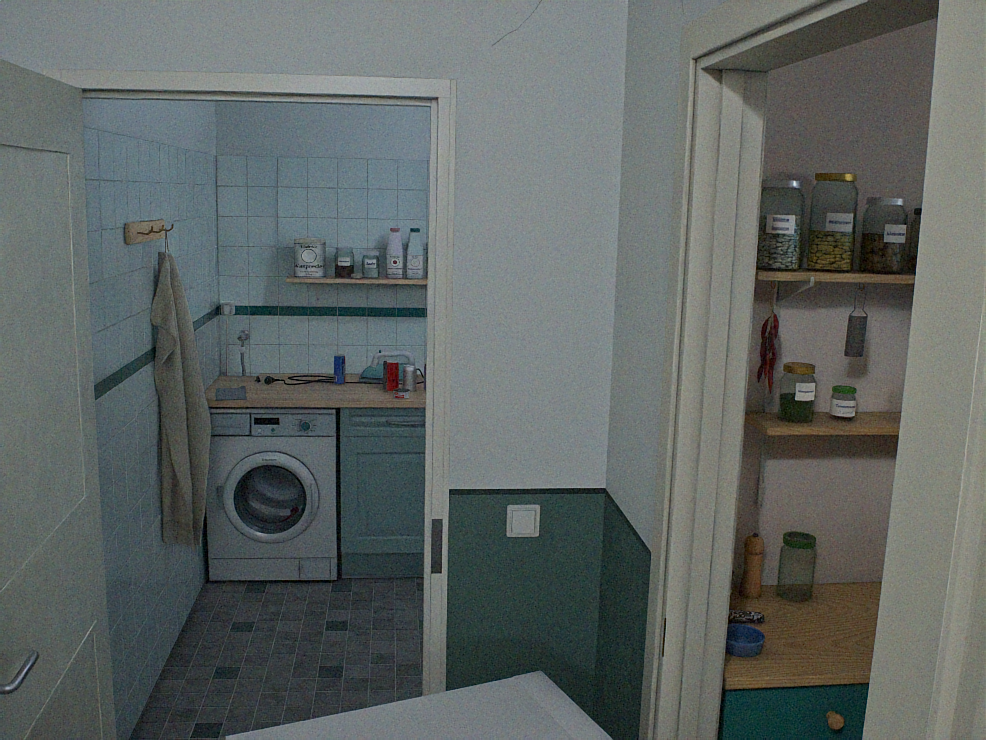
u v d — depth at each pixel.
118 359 2.984
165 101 3.558
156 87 2.002
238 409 4.232
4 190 1.547
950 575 0.712
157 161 3.448
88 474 2.048
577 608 2.318
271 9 1.997
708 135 1.599
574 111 2.100
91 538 2.067
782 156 2.165
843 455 2.316
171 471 3.548
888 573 0.816
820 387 2.277
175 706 3.305
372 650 3.777
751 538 2.241
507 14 2.047
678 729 1.790
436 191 2.124
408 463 4.353
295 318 4.779
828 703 1.914
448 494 2.232
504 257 2.144
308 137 4.627
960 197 0.708
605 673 2.241
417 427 4.330
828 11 1.100
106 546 2.859
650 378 1.878
